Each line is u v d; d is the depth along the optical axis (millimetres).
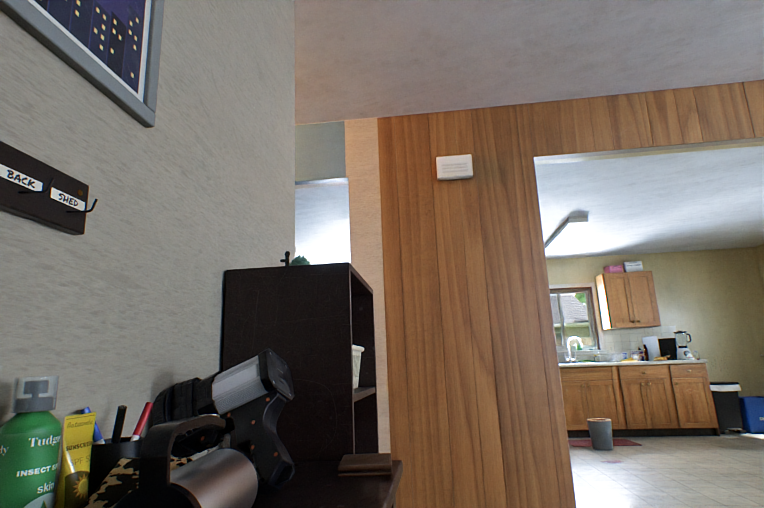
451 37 2228
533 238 2636
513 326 2546
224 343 1046
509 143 2772
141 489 414
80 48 655
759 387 6537
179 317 891
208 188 1042
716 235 6172
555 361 2484
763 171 4059
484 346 2540
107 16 729
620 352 6396
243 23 1321
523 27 2183
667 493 3564
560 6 2066
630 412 6090
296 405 1000
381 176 2816
